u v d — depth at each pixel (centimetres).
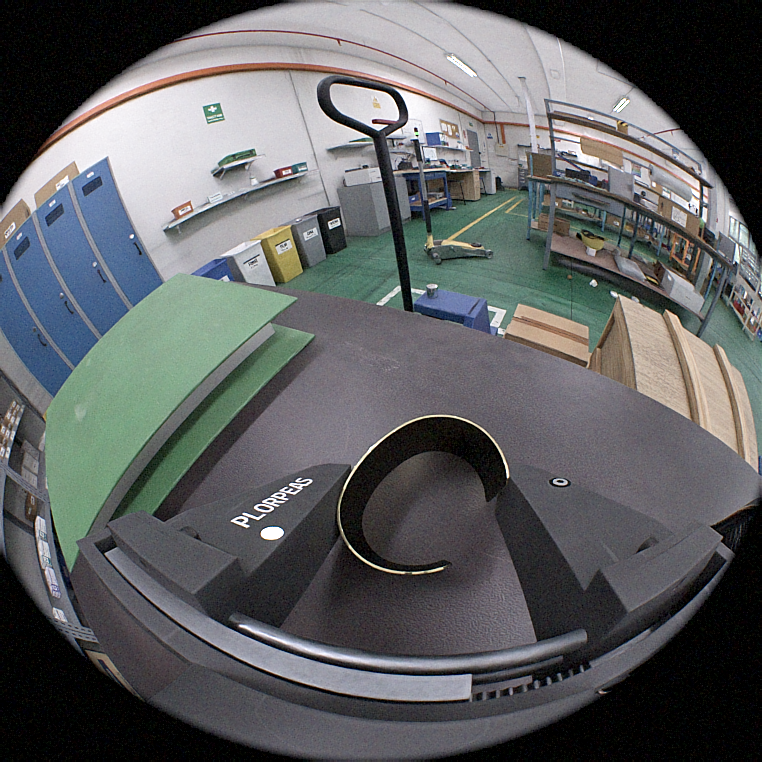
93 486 9.2
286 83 104.9
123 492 12.9
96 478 9.6
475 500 10.7
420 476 12.2
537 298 140.5
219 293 21.5
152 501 12.6
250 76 74.4
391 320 21.3
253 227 195.1
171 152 92.2
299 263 221.4
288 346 21.1
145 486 13.6
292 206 214.4
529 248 199.0
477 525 9.8
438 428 10.9
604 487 8.8
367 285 183.1
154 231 124.9
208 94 67.7
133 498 12.8
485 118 413.7
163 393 13.8
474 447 10.6
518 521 6.2
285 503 6.7
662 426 9.2
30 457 52.3
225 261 162.2
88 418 13.1
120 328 22.2
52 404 15.4
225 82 65.7
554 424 12.2
